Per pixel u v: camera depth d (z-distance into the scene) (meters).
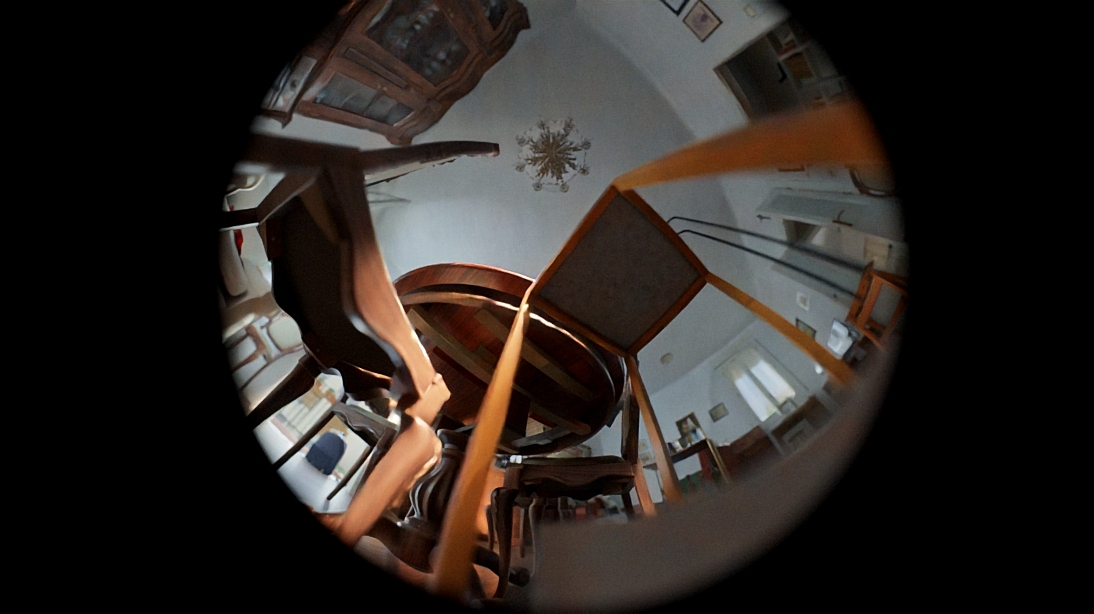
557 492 0.592
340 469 0.914
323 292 0.210
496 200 2.638
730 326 3.518
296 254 0.181
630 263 0.472
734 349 3.429
